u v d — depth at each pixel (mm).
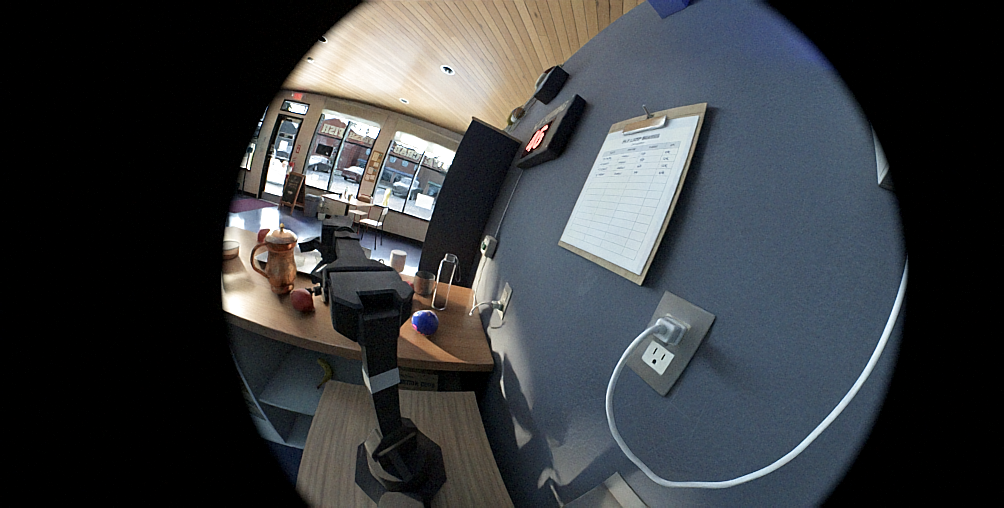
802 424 69
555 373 353
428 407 405
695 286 196
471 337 662
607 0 454
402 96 1880
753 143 146
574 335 338
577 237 364
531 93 1715
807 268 100
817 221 92
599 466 219
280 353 275
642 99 317
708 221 194
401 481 167
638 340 152
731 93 160
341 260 152
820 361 75
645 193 258
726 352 152
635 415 210
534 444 348
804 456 53
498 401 530
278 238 192
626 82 375
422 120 2902
